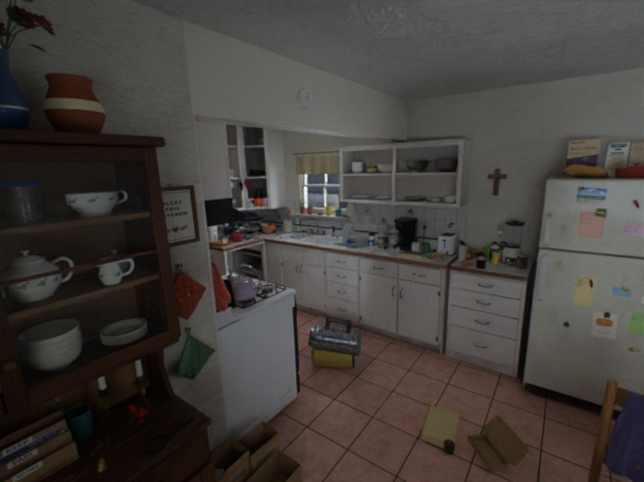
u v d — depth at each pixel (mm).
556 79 2706
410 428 2295
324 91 2327
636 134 2516
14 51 1041
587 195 2136
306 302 4108
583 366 2331
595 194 2111
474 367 2963
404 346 3337
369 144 3828
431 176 3478
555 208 2250
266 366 2274
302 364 3076
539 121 2851
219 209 1889
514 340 2741
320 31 1626
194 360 1681
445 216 3471
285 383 2462
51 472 1060
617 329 2178
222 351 1952
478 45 1879
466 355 3027
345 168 3836
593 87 2607
